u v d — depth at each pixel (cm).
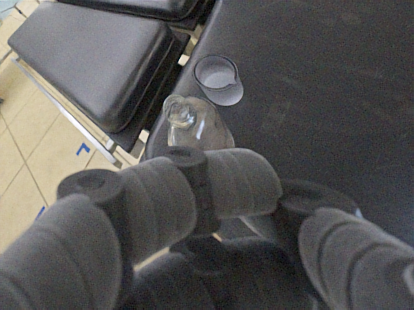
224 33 33.2
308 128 21.1
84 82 42.0
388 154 17.5
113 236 5.6
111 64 41.4
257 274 7.1
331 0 28.0
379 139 18.3
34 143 143.8
